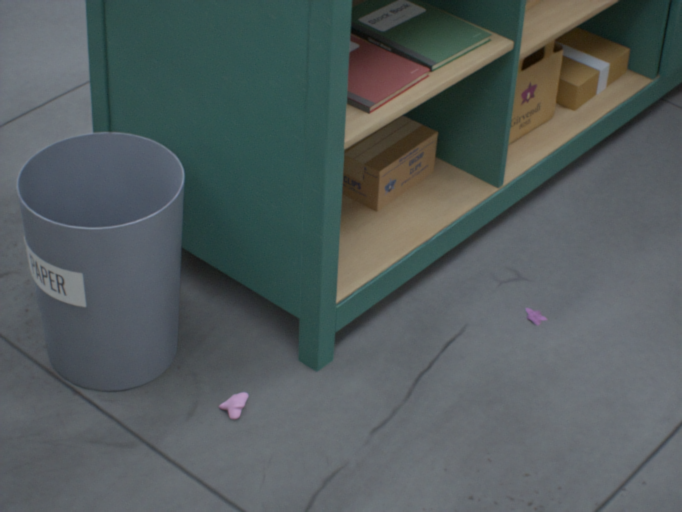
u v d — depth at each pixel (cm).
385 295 255.2
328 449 233.2
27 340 250.5
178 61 235.0
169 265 231.8
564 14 270.9
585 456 234.3
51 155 236.0
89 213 246.6
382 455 232.7
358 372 248.2
